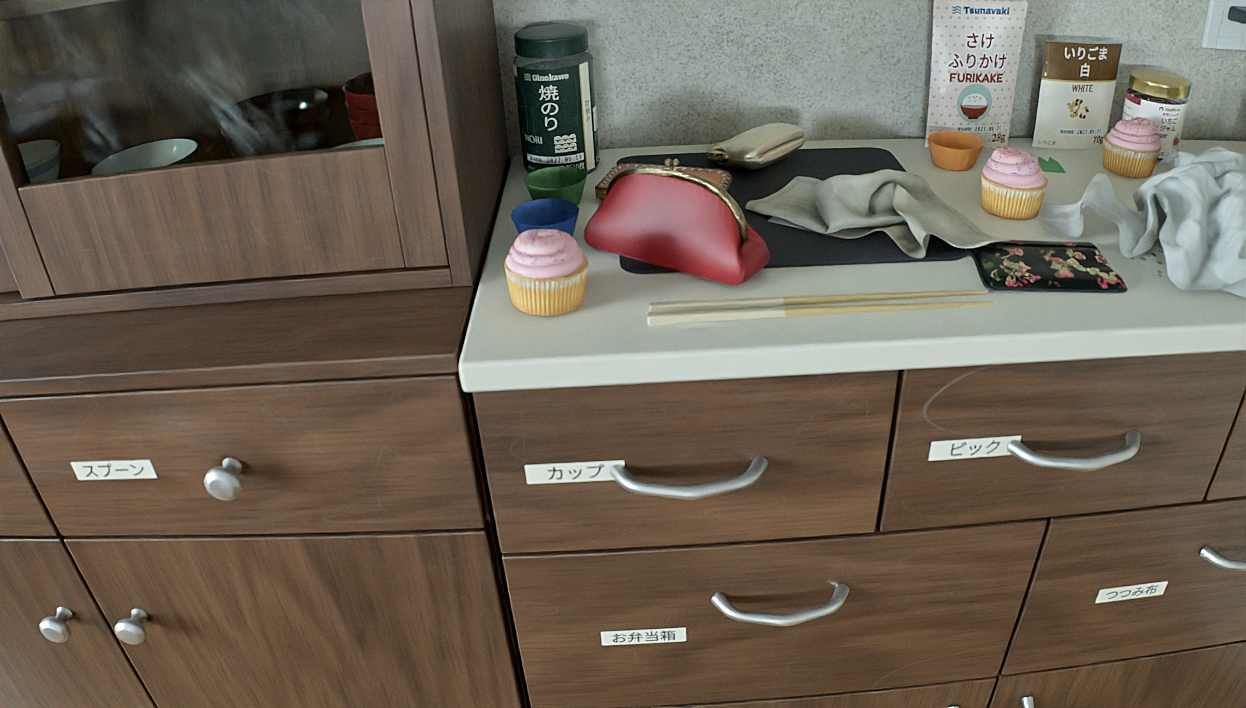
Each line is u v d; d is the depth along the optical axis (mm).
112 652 804
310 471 683
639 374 625
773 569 751
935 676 842
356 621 777
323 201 672
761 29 913
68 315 715
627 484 669
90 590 762
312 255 697
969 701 868
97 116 918
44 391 637
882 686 846
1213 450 698
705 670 821
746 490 702
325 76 910
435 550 730
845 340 620
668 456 682
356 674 818
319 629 783
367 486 692
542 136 870
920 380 650
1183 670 866
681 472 691
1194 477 714
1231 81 937
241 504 701
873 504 715
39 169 862
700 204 683
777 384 649
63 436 661
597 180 892
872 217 748
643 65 933
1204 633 834
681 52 926
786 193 829
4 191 653
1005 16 866
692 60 931
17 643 800
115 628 749
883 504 719
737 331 636
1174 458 701
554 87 841
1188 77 936
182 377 634
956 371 647
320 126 858
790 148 882
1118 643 832
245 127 818
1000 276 668
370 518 710
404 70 619
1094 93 902
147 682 829
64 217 669
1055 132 927
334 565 739
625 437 671
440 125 641
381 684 826
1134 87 882
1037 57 928
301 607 767
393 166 658
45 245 681
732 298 677
